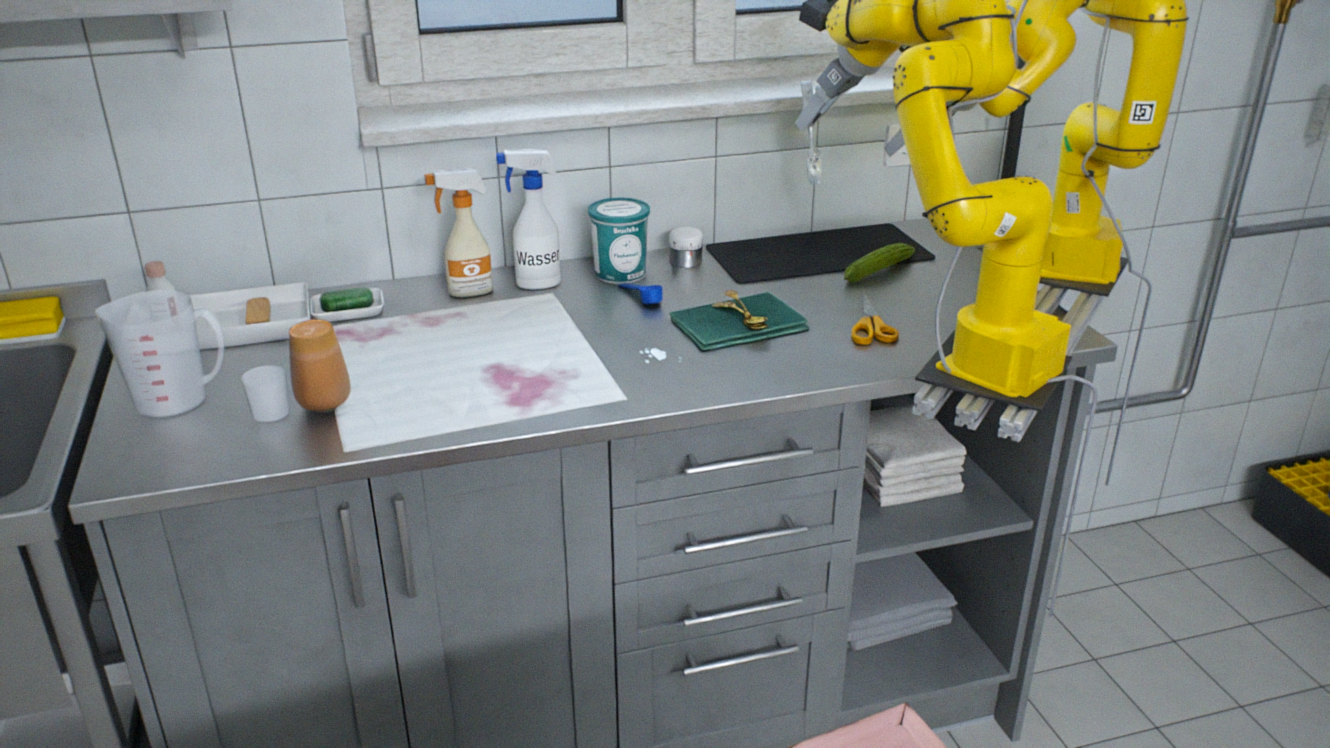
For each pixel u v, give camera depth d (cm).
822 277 199.2
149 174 180.4
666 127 201.5
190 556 151.6
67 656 150.3
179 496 141.8
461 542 163.0
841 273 200.8
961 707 221.5
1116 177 234.6
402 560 160.6
